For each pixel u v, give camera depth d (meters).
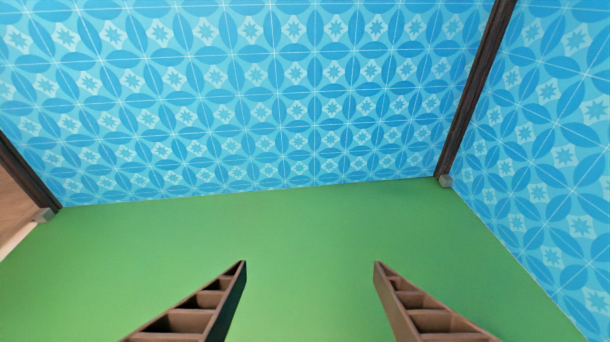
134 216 0.642
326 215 0.642
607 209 0.367
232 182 0.695
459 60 0.568
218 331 0.088
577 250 0.412
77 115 0.534
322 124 0.623
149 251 0.554
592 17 0.365
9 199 2.013
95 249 0.558
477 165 0.625
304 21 0.484
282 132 0.622
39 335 0.413
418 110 0.633
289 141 0.640
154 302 0.462
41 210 0.622
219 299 0.101
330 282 0.494
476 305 0.453
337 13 0.483
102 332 0.419
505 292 0.472
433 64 0.567
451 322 0.091
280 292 0.478
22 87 0.487
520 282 0.488
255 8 0.461
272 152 0.653
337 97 0.585
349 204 0.674
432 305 0.098
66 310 0.448
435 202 0.678
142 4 0.435
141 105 0.539
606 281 0.373
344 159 0.696
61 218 0.636
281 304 0.459
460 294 0.471
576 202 0.409
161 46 0.478
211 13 0.457
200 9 0.451
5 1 0.406
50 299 0.464
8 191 2.097
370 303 0.459
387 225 0.613
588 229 0.394
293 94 0.568
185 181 0.673
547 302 0.455
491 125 0.572
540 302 0.455
